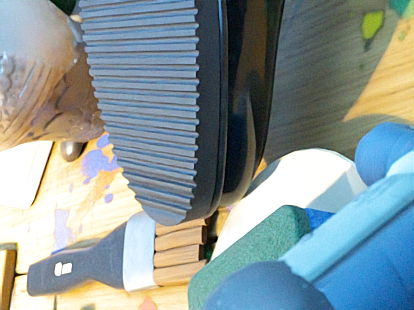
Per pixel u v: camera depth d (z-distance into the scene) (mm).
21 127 543
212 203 399
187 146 380
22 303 655
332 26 419
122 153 430
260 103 386
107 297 553
